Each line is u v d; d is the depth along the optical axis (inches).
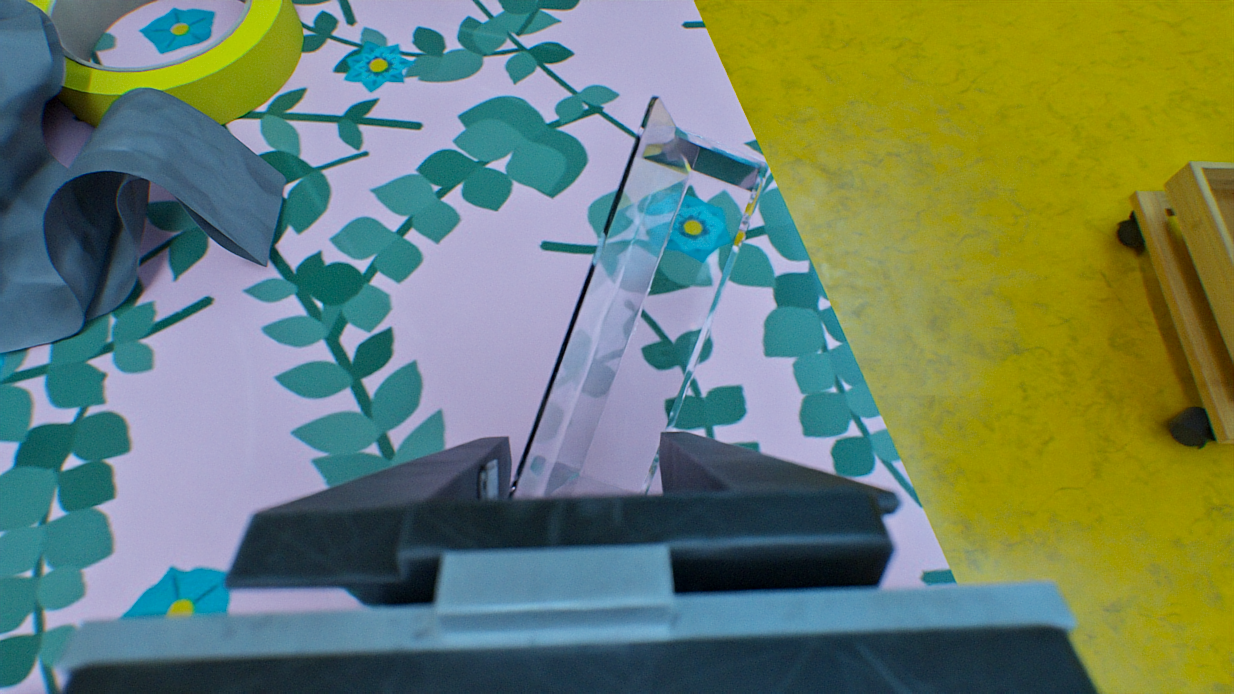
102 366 9.98
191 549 8.93
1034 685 2.71
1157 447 40.91
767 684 2.70
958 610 2.96
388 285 10.69
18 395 9.75
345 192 11.42
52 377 9.88
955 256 46.31
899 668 2.75
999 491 39.49
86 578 8.74
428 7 13.34
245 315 10.40
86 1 12.31
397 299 10.59
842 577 3.19
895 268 45.77
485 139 11.98
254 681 2.69
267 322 10.36
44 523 9.02
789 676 2.73
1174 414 41.85
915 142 50.50
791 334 10.52
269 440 9.58
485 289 10.71
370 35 12.98
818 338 10.51
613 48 13.02
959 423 41.20
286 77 12.37
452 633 2.84
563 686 2.69
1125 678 35.47
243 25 11.63
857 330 43.69
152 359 10.05
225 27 12.96
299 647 2.81
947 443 40.64
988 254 46.46
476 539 2.97
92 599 8.64
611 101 12.44
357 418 9.75
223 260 10.79
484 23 13.20
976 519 38.76
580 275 10.86
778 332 10.53
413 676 2.71
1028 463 40.25
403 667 2.74
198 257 10.80
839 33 55.15
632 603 2.76
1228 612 37.01
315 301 10.53
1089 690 2.71
